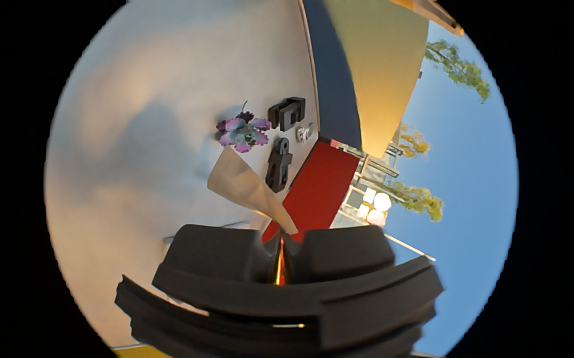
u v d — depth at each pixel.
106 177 0.061
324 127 0.425
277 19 0.120
